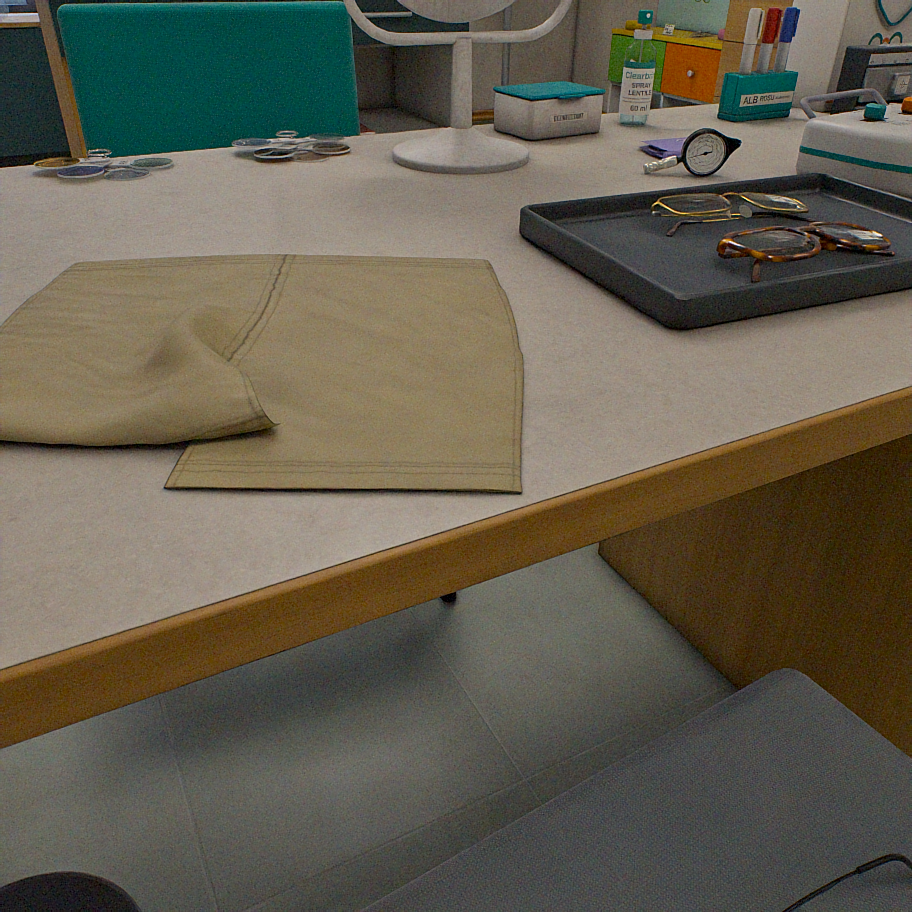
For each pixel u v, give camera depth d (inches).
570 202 24.06
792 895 18.08
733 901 17.96
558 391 15.69
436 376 15.99
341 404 14.97
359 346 17.13
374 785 41.18
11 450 13.67
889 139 26.71
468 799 40.57
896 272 19.93
